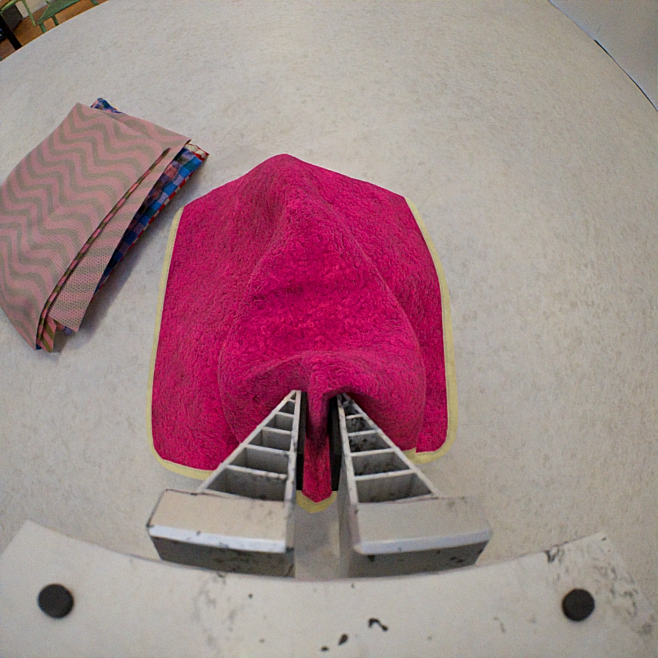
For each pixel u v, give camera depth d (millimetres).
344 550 58
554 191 224
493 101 251
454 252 208
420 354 136
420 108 245
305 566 160
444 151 232
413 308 185
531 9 335
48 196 192
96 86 269
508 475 171
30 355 192
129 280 206
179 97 253
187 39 284
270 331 132
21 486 166
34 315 173
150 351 193
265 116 242
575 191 225
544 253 209
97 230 184
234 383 123
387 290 146
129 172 193
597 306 198
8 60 334
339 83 253
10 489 165
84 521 163
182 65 268
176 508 52
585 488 164
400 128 238
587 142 243
